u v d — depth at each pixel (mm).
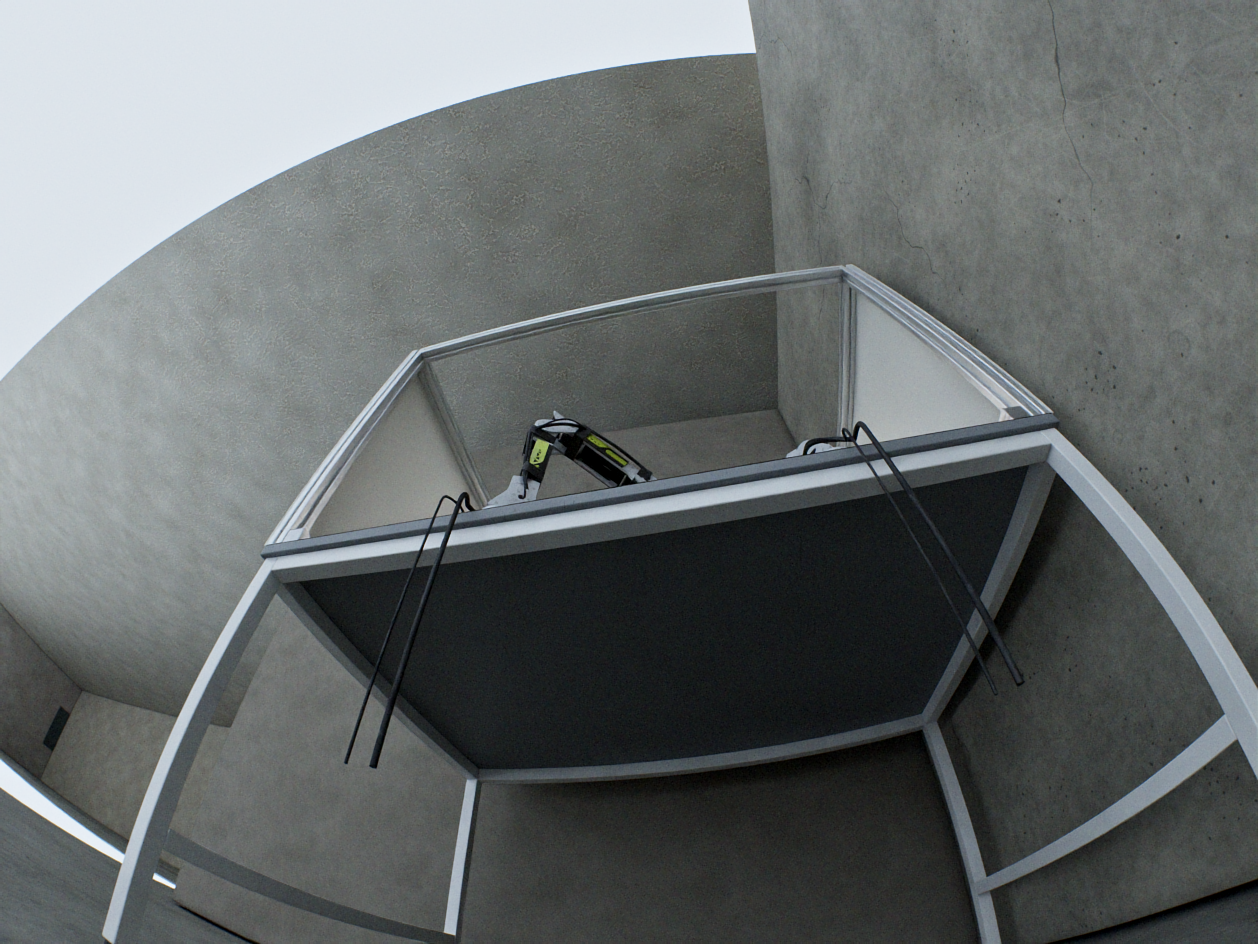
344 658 887
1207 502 351
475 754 1227
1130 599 507
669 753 1196
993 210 708
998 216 700
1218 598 325
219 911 1005
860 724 1138
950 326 972
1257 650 244
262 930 982
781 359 2608
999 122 593
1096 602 590
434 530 715
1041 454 581
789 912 984
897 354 1133
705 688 984
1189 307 336
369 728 1638
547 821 1311
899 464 614
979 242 784
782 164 1865
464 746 1196
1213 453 335
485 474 2866
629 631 858
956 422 912
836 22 991
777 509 642
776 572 766
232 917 998
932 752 1055
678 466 2606
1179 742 352
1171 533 422
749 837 1179
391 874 1191
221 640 616
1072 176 478
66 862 532
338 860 1223
